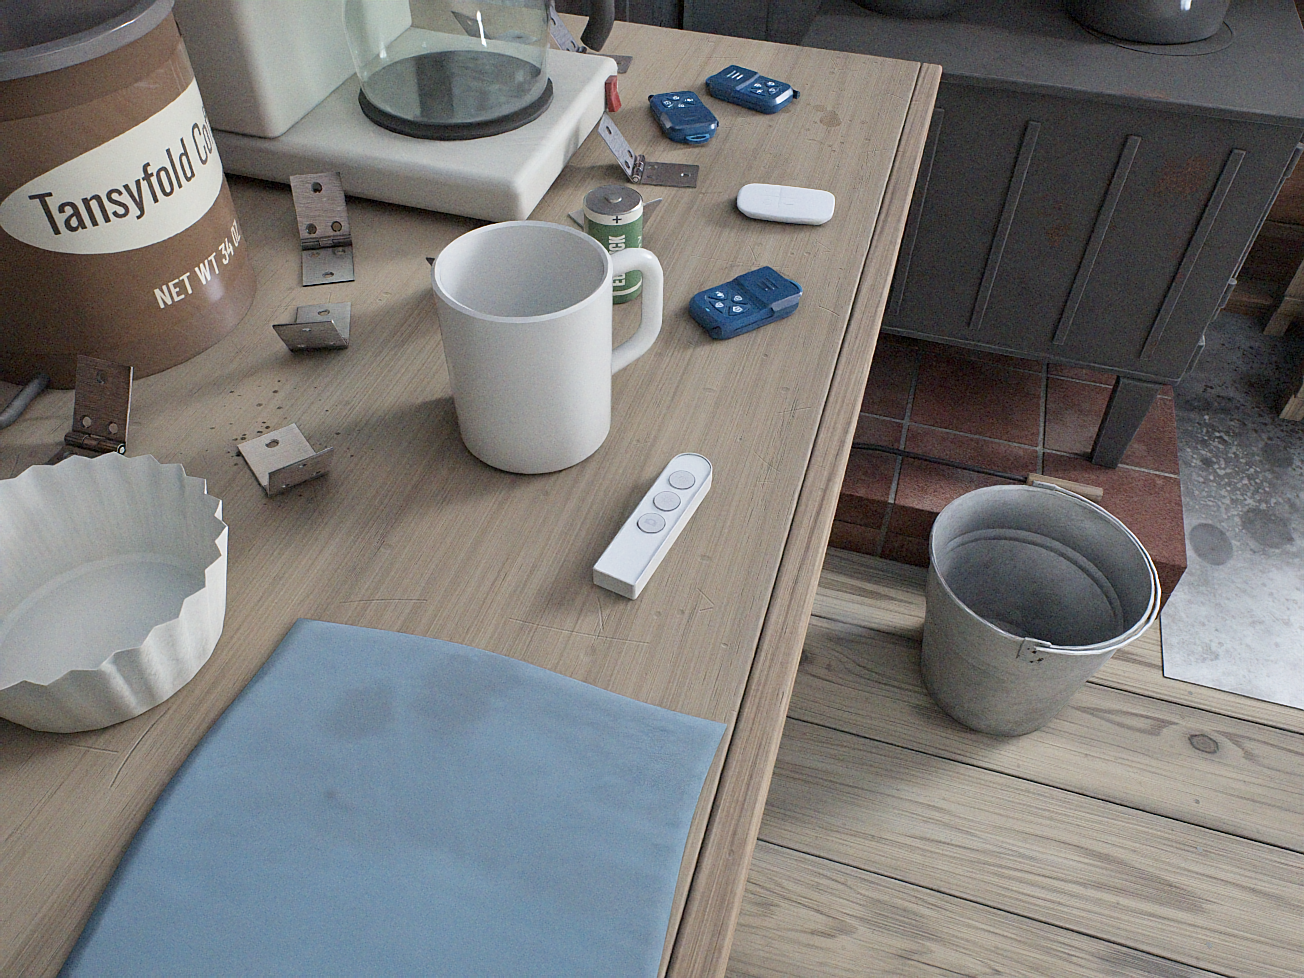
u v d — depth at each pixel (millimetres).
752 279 611
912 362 1824
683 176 721
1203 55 1328
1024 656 1255
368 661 429
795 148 753
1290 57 1327
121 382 508
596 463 517
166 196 515
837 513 1629
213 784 389
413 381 559
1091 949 1244
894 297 1542
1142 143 1300
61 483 439
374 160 651
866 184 718
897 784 1390
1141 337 1480
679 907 361
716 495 503
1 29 560
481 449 504
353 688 420
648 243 660
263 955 347
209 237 551
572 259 500
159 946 348
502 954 348
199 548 453
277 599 453
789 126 777
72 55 451
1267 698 1495
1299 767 1422
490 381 466
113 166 486
